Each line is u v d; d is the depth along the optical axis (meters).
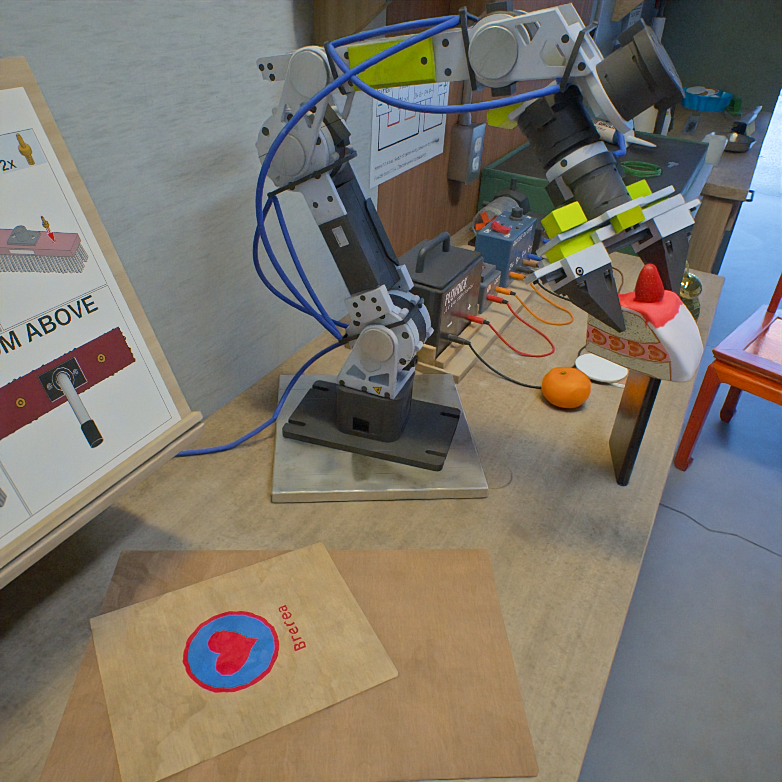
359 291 0.774
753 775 1.438
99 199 0.678
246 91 0.820
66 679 0.603
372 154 1.133
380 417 0.849
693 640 1.713
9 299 0.520
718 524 2.069
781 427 2.518
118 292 0.599
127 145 0.688
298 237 1.015
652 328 0.613
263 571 0.713
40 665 0.613
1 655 0.619
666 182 1.622
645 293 0.617
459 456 0.868
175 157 0.751
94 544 0.734
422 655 0.641
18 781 0.530
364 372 0.825
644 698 1.572
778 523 2.087
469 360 1.070
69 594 0.678
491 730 0.584
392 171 1.215
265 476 0.840
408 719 0.589
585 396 0.980
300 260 1.039
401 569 0.728
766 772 1.445
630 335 0.636
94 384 0.574
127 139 0.686
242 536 0.756
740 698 1.586
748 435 2.464
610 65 0.587
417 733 0.579
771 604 1.823
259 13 0.800
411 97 1.195
